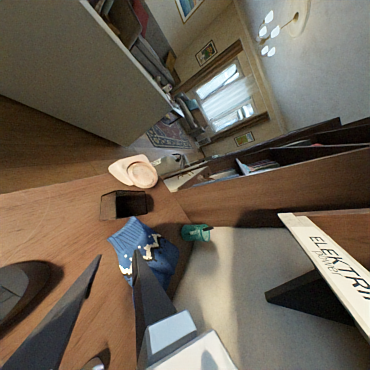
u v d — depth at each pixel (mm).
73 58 582
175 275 348
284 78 2466
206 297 300
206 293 309
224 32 3032
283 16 1858
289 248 348
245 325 231
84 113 848
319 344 184
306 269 284
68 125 924
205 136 4413
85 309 181
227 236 487
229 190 441
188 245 457
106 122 952
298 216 225
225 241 464
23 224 166
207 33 3162
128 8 2035
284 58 2223
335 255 143
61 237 191
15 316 136
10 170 602
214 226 559
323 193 328
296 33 1765
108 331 192
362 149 263
